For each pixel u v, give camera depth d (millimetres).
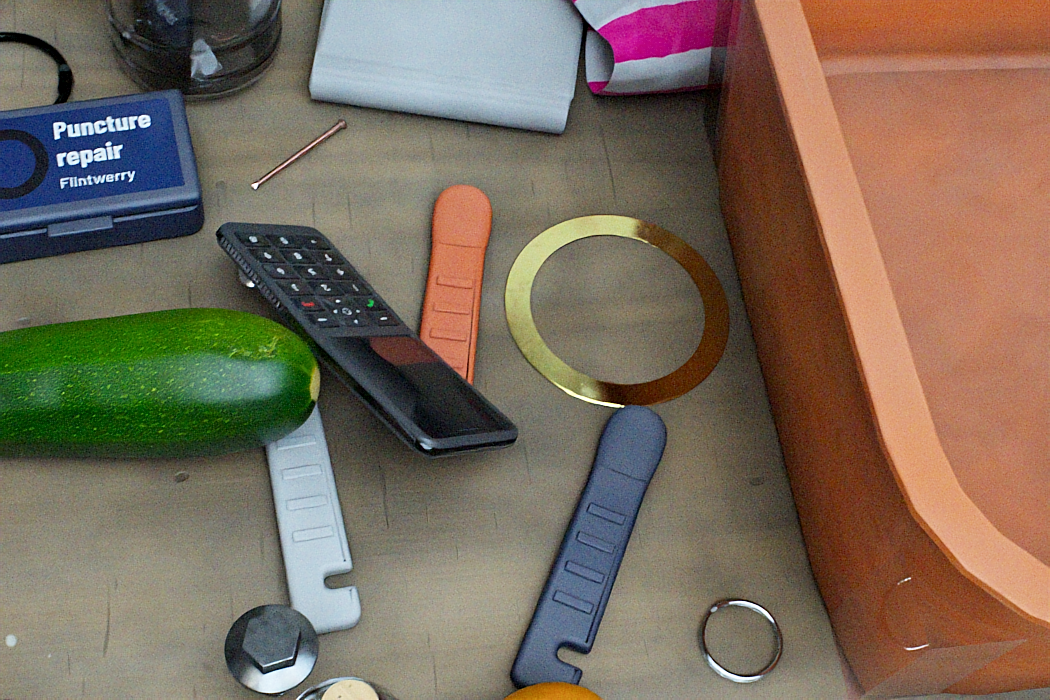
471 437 471
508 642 479
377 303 525
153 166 529
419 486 504
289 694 459
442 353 525
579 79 615
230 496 492
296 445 496
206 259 541
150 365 457
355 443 510
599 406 531
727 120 559
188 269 538
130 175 525
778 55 433
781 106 472
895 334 384
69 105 539
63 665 454
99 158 527
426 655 472
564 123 584
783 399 515
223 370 458
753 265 537
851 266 394
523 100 579
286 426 471
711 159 601
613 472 509
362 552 488
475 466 511
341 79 574
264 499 494
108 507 484
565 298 554
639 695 475
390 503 499
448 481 507
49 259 532
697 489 519
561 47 593
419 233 561
